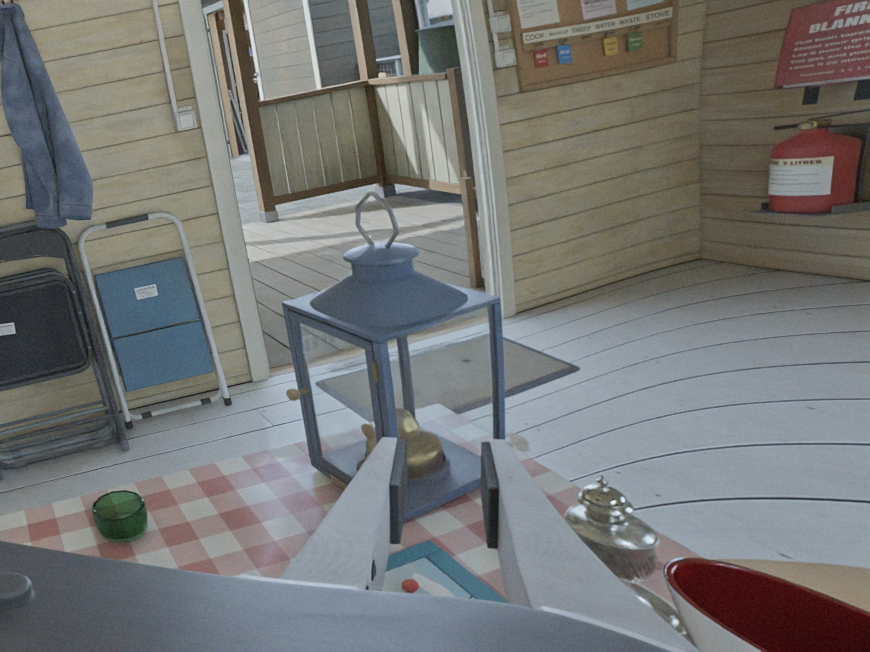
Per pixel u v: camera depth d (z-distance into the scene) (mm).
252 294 2518
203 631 67
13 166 2317
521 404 2039
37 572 83
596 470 1643
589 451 1722
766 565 896
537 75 2494
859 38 2278
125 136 2346
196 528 760
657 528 1444
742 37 2488
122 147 2352
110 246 2414
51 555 88
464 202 2975
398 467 144
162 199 2406
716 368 1986
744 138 2542
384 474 138
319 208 5149
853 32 2283
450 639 60
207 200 2429
